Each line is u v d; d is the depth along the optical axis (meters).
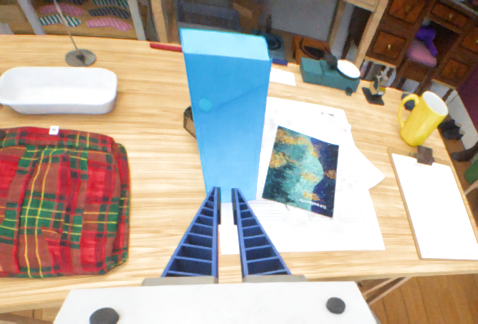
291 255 0.402
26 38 0.348
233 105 0.239
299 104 0.492
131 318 0.052
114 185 0.329
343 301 0.068
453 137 1.953
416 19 1.197
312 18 1.390
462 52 1.394
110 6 1.064
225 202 0.387
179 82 0.419
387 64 1.444
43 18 0.925
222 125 0.257
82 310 0.050
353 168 0.489
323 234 0.429
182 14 1.095
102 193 0.320
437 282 1.515
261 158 0.429
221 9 1.118
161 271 0.337
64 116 0.341
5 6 0.819
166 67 0.419
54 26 0.944
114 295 0.055
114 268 0.319
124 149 0.357
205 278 0.081
